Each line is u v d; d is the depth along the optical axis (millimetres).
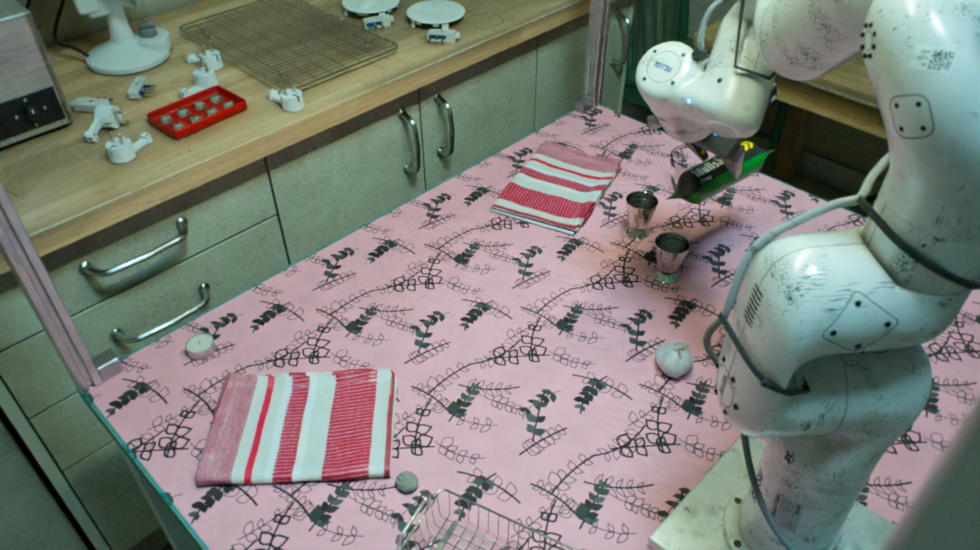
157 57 1417
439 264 1224
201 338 1080
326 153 1393
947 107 453
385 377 1016
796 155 2668
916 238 516
